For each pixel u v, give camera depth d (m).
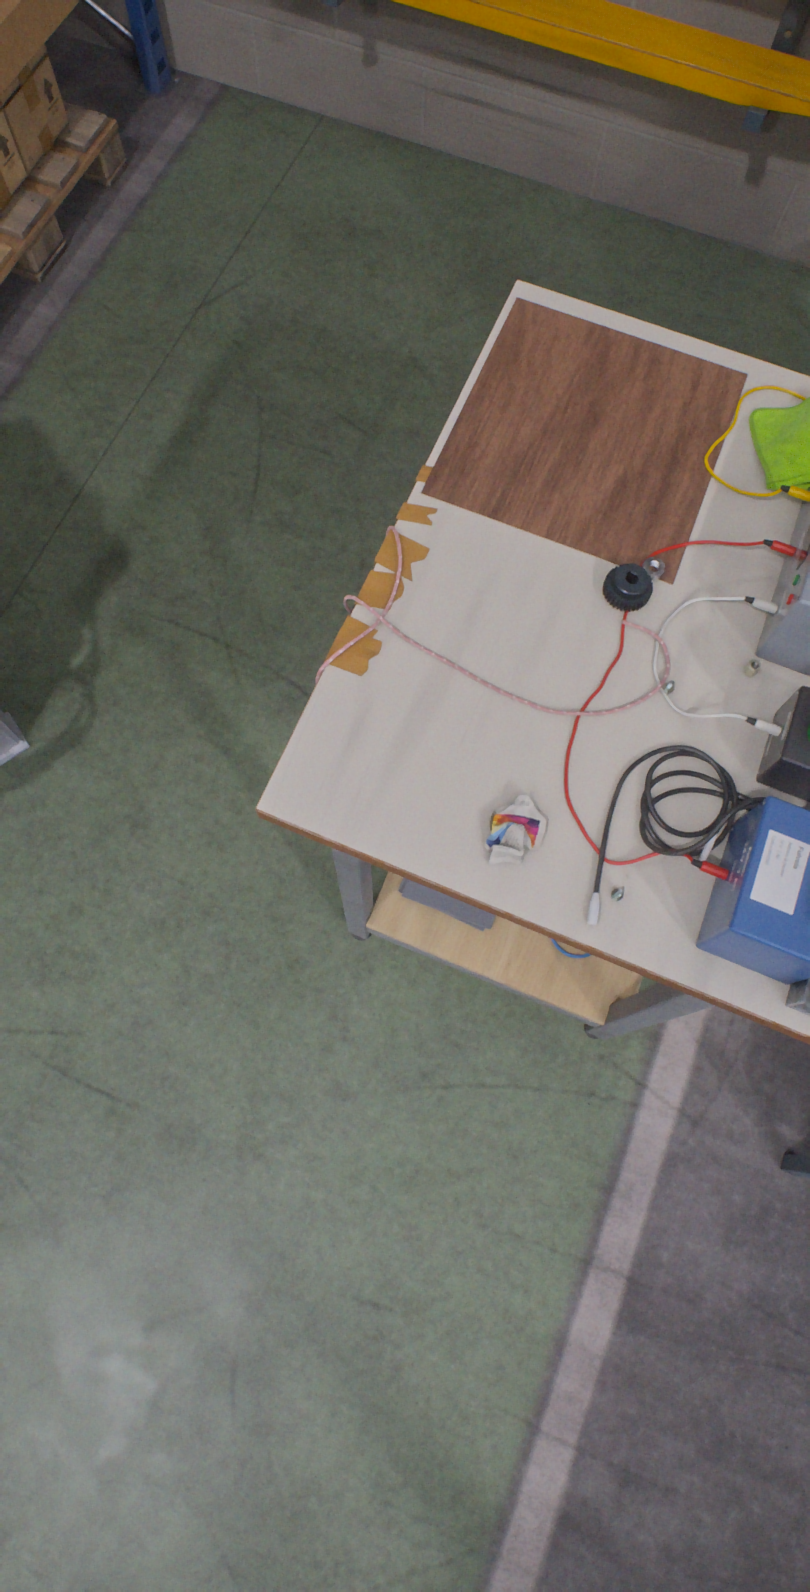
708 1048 1.728
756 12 1.942
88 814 1.857
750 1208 1.637
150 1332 1.554
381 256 2.371
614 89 2.191
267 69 2.490
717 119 2.160
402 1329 1.563
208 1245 1.601
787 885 0.826
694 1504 1.487
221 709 1.939
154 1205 1.620
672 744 0.978
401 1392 1.532
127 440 2.164
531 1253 1.607
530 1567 1.455
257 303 2.311
